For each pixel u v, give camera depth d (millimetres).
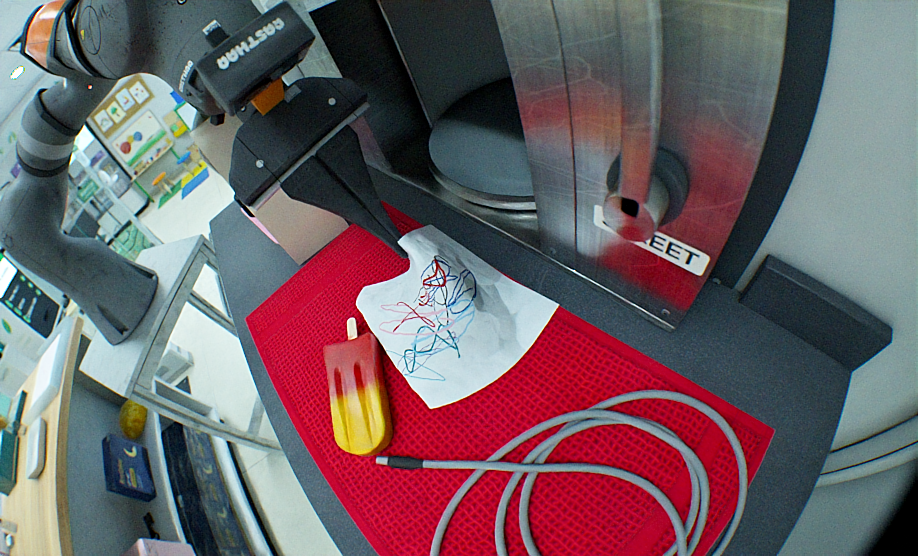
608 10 109
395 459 212
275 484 973
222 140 330
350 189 263
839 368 75
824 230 94
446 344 249
